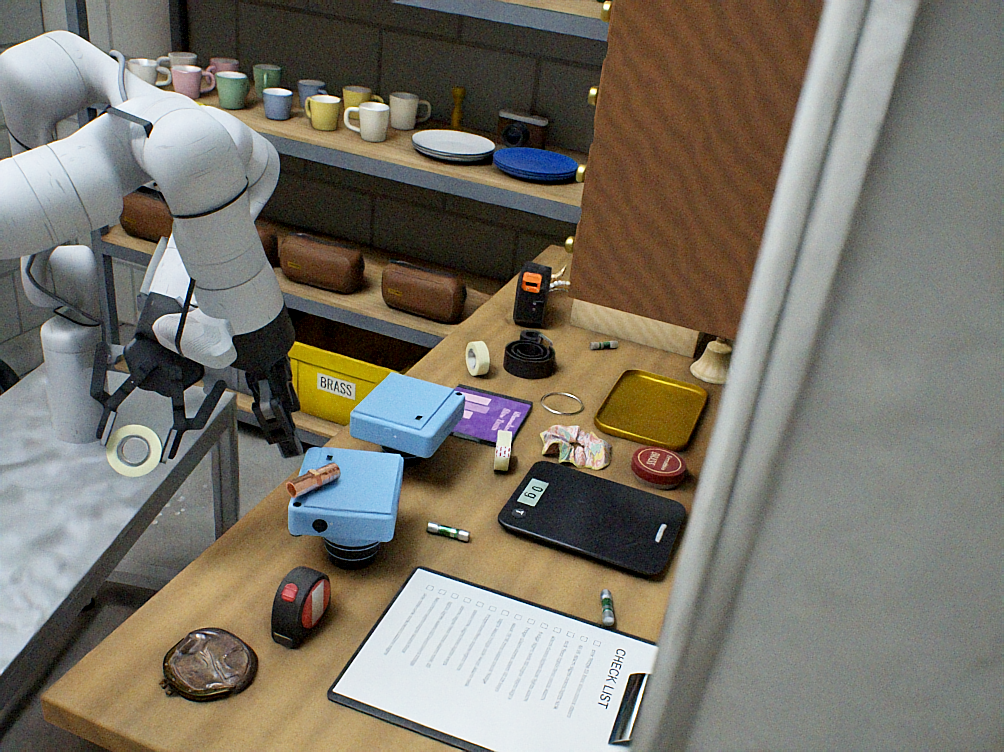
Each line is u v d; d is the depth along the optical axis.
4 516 1.407
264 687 0.934
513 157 2.217
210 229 0.774
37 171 0.688
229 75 2.381
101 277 2.658
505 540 1.184
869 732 0.149
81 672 0.923
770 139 0.906
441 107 2.518
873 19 0.105
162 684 0.912
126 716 0.885
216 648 0.952
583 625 1.060
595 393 1.550
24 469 1.512
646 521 1.224
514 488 1.285
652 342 1.727
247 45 2.648
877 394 0.125
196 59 2.566
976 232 0.112
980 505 0.127
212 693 0.907
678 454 1.414
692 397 1.572
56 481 1.495
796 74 0.873
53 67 1.098
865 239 0.117
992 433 0.122
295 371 2.622
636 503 1.257
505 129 2.316
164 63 2.773
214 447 1.815
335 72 2.587
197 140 0.716
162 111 0.731
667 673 0.159
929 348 0.120
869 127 0.110
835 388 0.127
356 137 2.283
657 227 0.985
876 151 0.112
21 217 0.683
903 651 0.141
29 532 1.383
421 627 1.026
